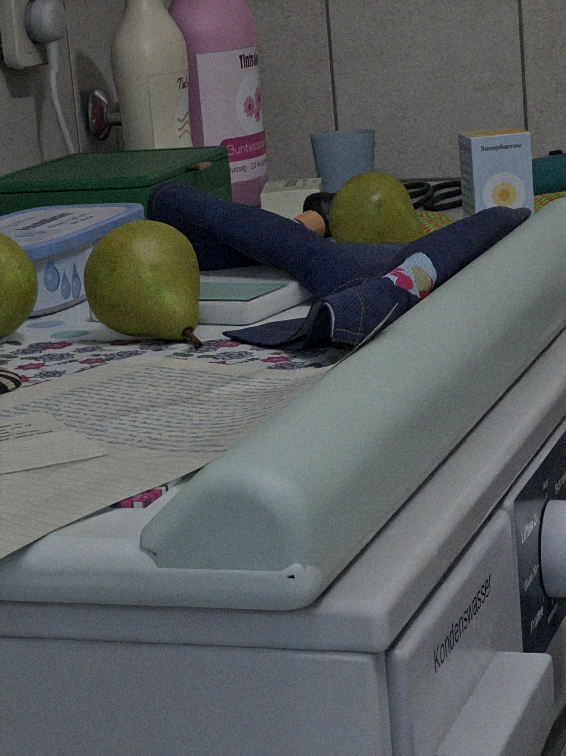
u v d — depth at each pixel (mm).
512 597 963
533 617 1007
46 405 1005
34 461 893
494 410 1048
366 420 838
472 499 900
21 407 1005
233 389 1005
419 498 898
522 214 1309
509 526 958
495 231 1250
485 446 977
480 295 1068
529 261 1170
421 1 1976
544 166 1767
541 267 1174
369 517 819
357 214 1524
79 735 819
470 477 925
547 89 1956
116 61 1760
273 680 783
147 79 1749
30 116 1817
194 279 1143
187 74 1792
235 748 796
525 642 989
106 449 906
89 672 810
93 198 1537
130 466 872
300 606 755
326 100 2032
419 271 1102
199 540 758
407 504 890
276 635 778
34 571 784
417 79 1996
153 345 1137
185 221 1290
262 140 1923
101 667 808
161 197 1282
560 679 1094
